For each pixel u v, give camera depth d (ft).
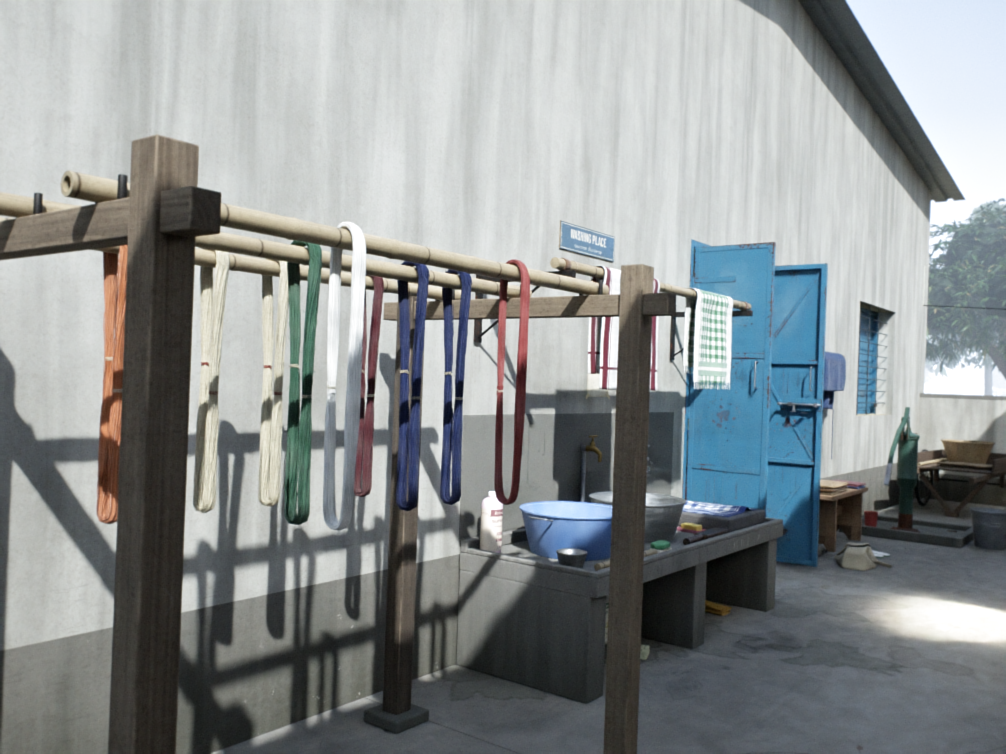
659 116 15.842
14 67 7.082
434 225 11.123
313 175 9.546
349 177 9.961
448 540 11.506
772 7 20.024
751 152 19.287
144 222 4.115
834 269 24.196
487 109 11.910
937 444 32.315
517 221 12.520
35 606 7.326
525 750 9.043
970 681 11.784
